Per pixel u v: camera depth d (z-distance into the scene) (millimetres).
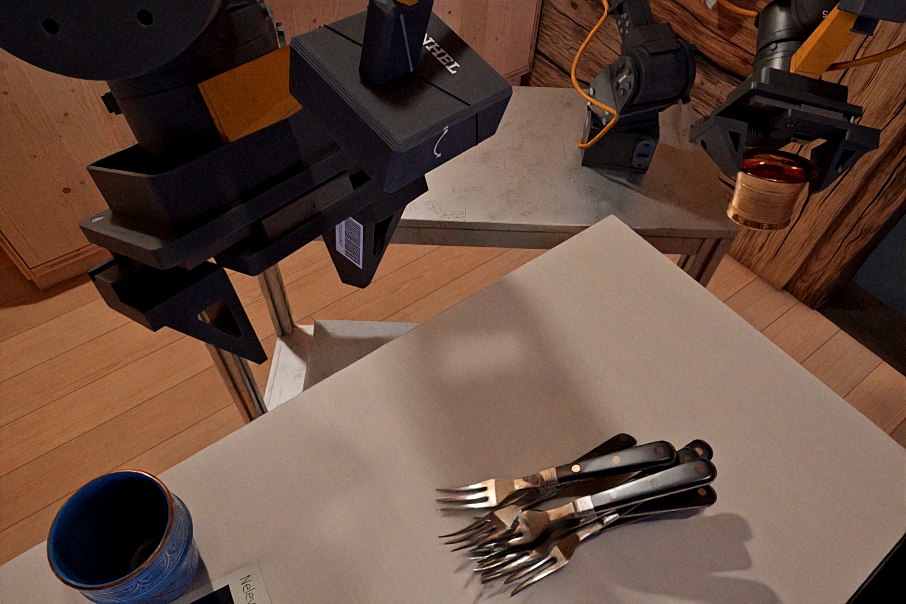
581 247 728
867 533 534
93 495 438
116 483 443
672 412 599
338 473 549
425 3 116
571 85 2277
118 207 219
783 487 556
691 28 1786
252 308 1785
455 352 631
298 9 1553
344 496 536
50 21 135
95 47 135
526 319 660
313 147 220
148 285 228
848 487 559
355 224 255
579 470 509
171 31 137
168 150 203
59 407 1573
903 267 1983
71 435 1528
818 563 517
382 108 124
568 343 643
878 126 1452
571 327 656
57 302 1772
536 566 498
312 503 532
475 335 645
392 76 126
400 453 562
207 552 504
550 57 2301
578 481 510
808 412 604
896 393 1692
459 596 491
